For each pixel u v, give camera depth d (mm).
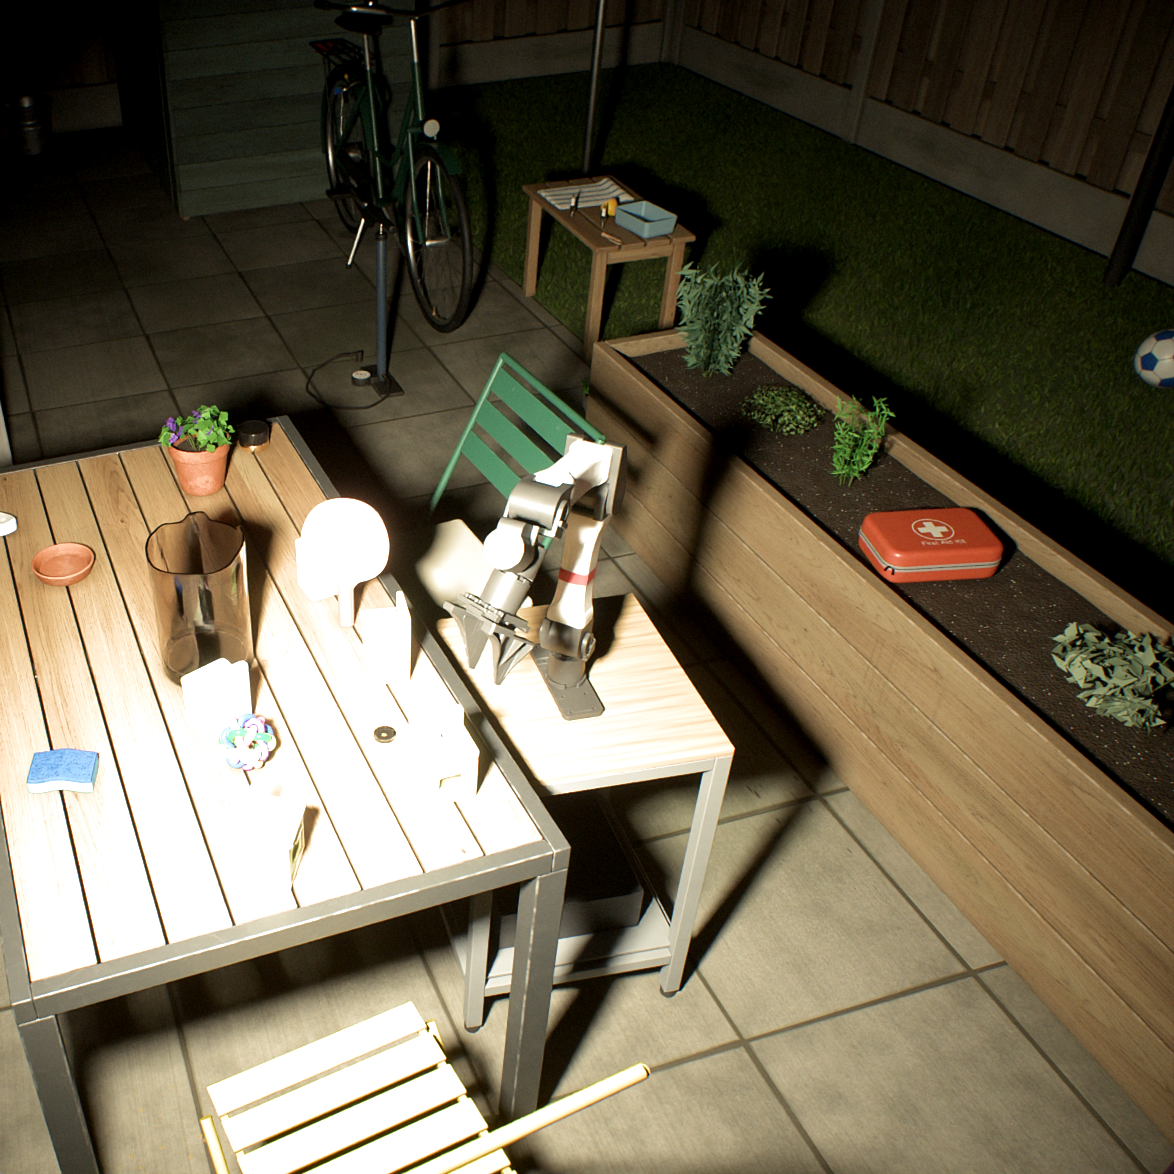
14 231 5974
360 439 4220
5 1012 2439
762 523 2958
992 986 2404
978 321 4777
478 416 2769
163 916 1695
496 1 7554
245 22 5553
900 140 6246
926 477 3023
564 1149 2171
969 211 5704
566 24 7777
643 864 2679
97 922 1690
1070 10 5165
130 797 1878
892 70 6241
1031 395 4273
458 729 1829
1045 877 2297
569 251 5506
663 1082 2267
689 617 3367
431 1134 1714
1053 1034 2316
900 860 2662
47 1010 1615
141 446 2743
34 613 2261
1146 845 2062
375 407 4401
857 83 6425
